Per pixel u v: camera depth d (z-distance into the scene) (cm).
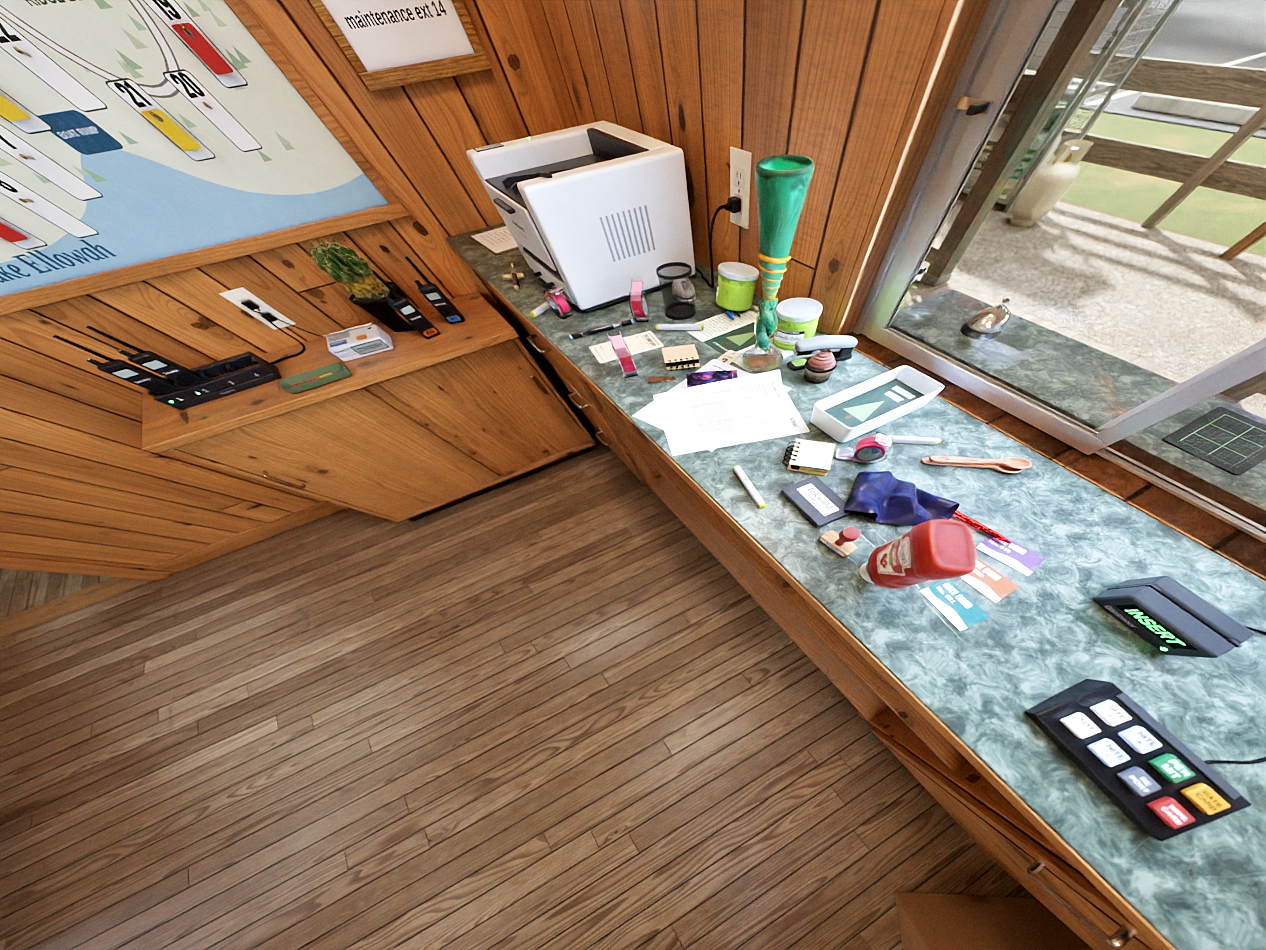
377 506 138.4
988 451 52.9
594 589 139.0
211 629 138.9
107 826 109.0
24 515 109.7
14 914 100.0
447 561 148.5
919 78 36.3
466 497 162.0
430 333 100.7
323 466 113.1
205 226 78.1
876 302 61.5
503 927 93.6
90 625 142.4
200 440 90.9
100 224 71.9
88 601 147.4
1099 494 48.4
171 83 63.1
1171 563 43.2
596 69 69.5
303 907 97.6
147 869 103.4
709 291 78.4
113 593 148.7
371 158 81.1
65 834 108.6
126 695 128.1
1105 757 32.2
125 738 121.1
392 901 97.3
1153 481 48.4
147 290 82.7
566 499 161.1
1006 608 41.6
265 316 94.5
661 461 106.3
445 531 155.9
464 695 122.3
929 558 28.8
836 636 78.9
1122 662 38.2
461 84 78.0
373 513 140.3
